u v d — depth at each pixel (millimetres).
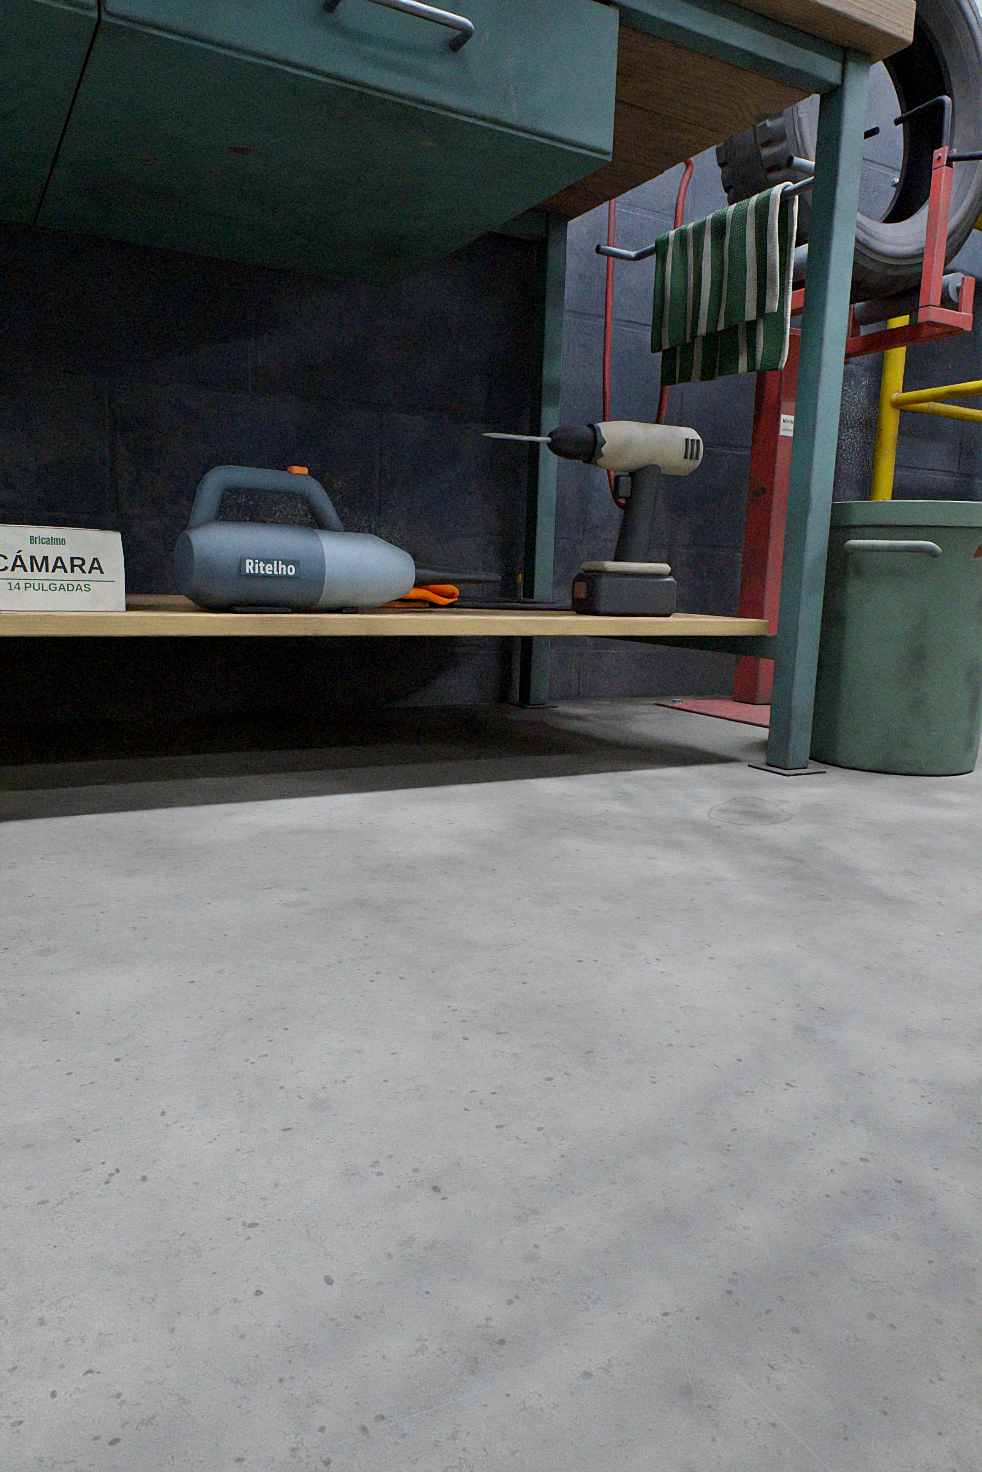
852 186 1159
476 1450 275
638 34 1116
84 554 910
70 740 1325
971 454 2376
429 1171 402
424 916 697
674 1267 351
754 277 1409
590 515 1890
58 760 1191
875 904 757
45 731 1387
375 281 1467
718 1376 303
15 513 1424
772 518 1841
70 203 1188
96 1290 330
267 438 1577
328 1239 359
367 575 1034
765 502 1849
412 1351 309
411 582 1084
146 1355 304
